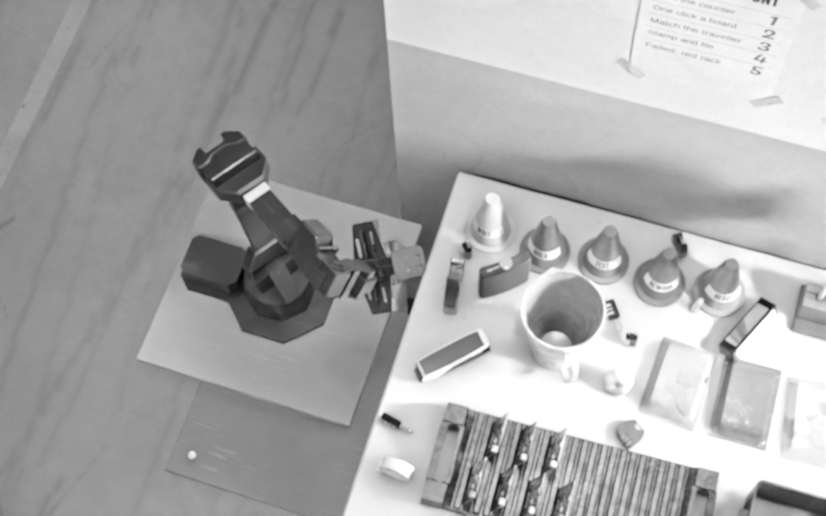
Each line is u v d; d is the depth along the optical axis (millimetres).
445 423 2355
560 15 2069
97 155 3598
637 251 2507
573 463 2326
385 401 2409
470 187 2568
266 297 2601
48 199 3551
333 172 3557
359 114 3622
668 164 2363
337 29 3728
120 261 3476
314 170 3561
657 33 2031
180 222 3514
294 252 2192
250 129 3614
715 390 2398
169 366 2639
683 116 2213
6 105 3666
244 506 3218
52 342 3395
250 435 3272
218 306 2685
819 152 2184
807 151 2192
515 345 2442
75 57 3718
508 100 2338
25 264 3480
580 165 2463
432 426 2388
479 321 2462
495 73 2274
